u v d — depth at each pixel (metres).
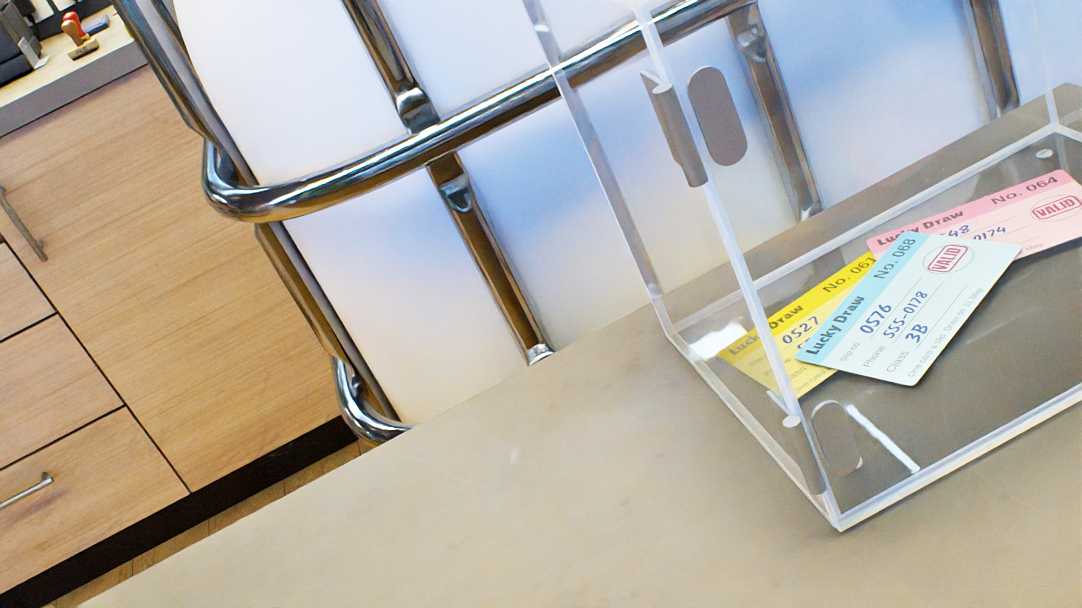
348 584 0.485
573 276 0.826
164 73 0.818
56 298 2.040
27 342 2.057
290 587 0.499
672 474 0.460
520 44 0.750
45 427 2.126
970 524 0.379
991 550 0.368
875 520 0.397
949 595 0.360
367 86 0.741
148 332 2.108
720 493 0.440
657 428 0.488
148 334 2.110
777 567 0.398
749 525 0.420
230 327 2.146
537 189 0.793
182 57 0.823
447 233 0.794
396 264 0.807
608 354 0.550
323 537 0.520
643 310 0.570
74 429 2.143
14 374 2.073
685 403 0.495
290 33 0.728
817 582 0.385
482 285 0.815
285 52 0.733
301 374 2.221
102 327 2.082
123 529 2.319
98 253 2.029
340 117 0.751
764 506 0.424
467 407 0.562
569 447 0.502
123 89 1.934
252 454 2.259
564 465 0.493
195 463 2.234
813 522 0.408
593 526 0.453
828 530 0.402
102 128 1.949
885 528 0.393
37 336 2.057
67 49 2.113
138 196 2.009
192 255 2.074
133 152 1.978
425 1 0.726
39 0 2.340
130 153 1.977
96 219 2.005
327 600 0.482
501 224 0.797
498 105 0.727
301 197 0.739
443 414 0.565
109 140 1.960
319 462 2.372
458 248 0.800
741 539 0.415
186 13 0.773
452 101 0.754
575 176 0.796
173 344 2.130
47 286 2.027
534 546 0.457
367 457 0.561
